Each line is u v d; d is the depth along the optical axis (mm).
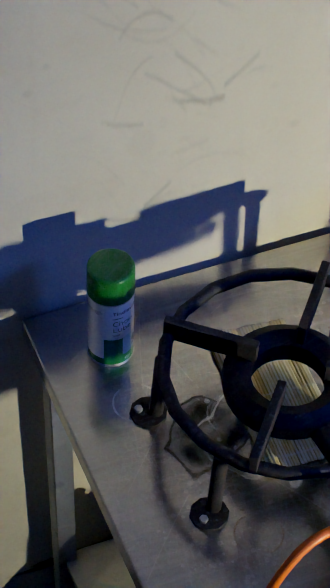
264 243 2131
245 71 1847
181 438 1888
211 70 1822
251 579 1749
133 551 1770
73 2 1650
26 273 1971
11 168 1811
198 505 1813
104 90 1775
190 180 1963
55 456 2207
